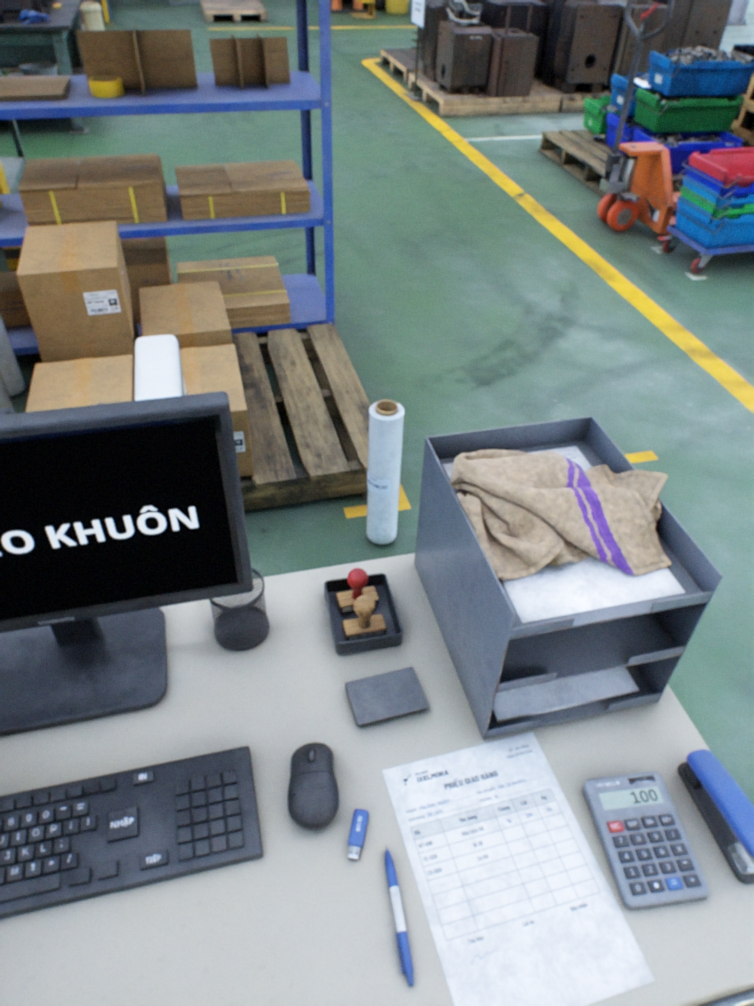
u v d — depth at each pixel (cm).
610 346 325.6
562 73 634.6
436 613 108.5
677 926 78.2
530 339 328.7
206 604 110.5
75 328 232.4
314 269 346.8
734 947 76.8
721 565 223.0
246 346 287.5
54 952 74.8
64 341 234.3
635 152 402.3
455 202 463.0
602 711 97.2
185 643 104.9
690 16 656.6
